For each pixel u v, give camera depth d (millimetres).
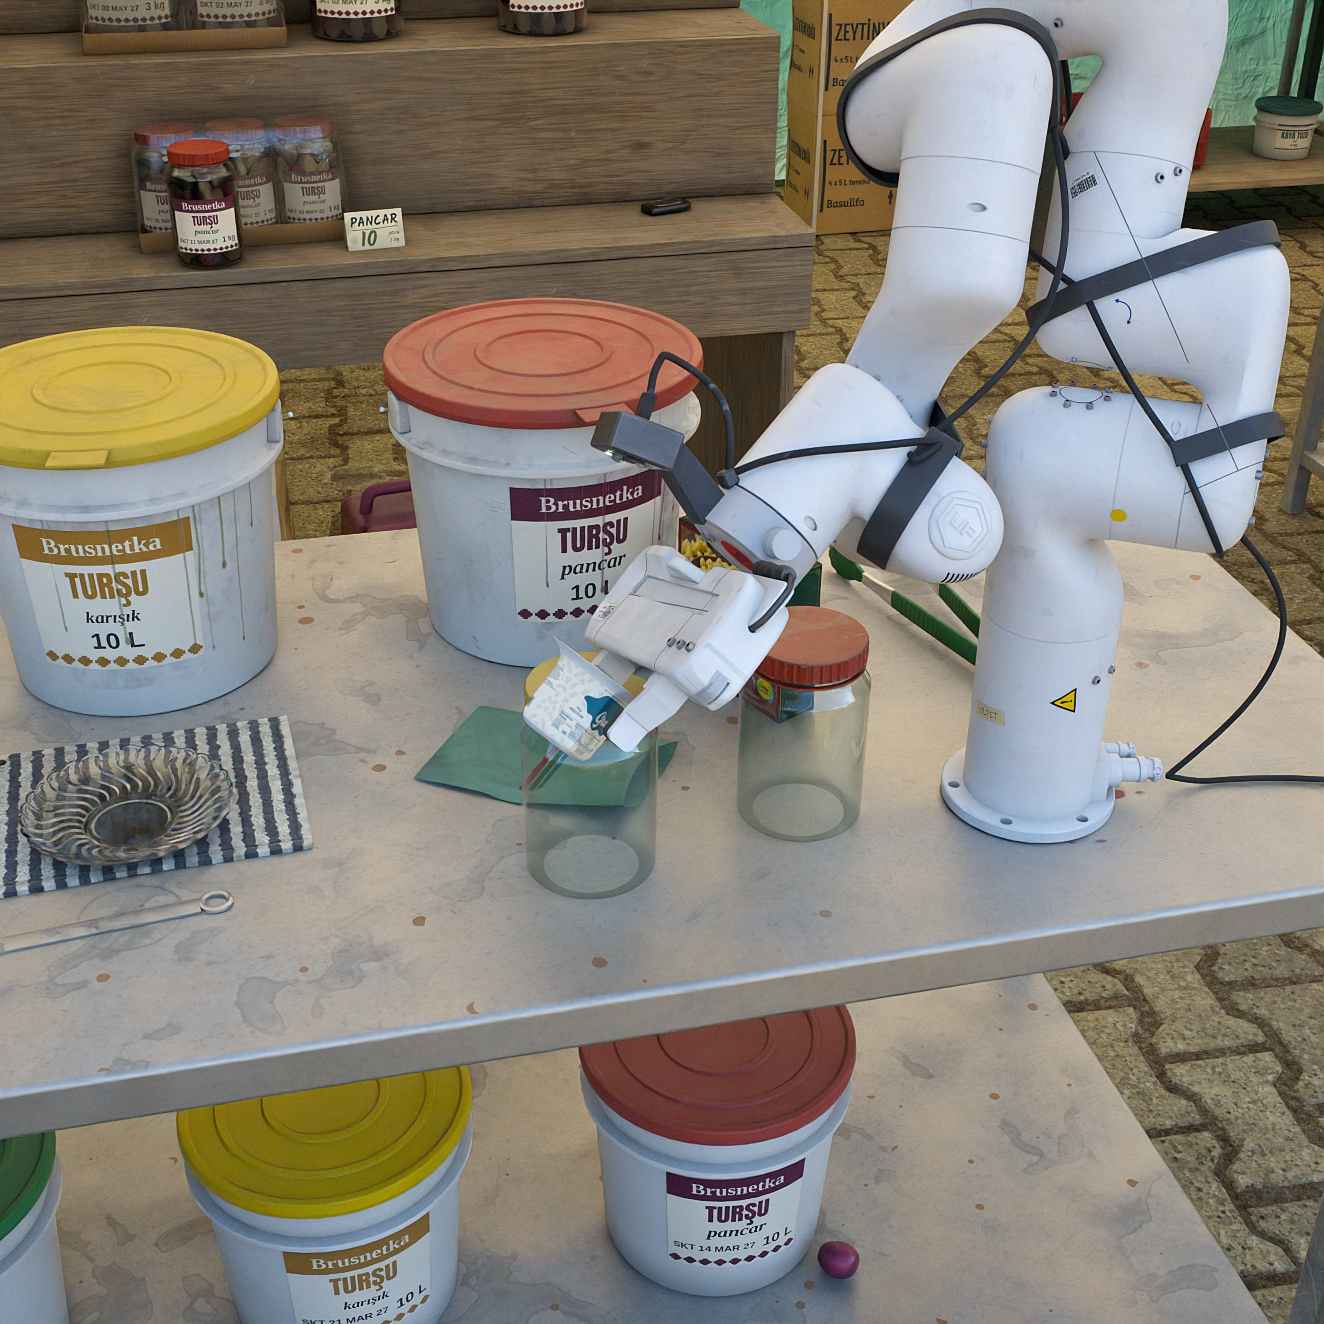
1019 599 1181
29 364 1393
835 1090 1574
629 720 1009
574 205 2834
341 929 1163
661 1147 1566
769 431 1063
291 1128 1531
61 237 2666
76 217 2663
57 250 2611
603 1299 1666
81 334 1449
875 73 1095
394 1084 1579
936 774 1326
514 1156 1821
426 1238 1558
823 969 1138
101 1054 1060
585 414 1311
